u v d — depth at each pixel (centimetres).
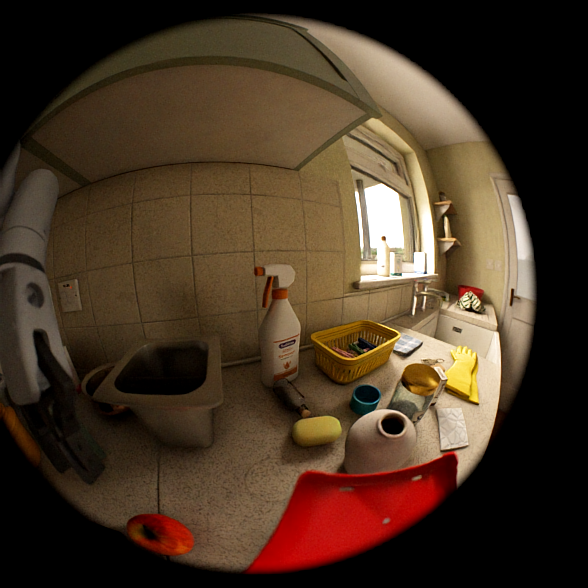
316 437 18.9
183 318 40.0
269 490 12.2
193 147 27.1
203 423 17.7
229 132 23.8
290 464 16.3
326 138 24.4
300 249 45.5
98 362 34.2
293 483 12.9
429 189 71.4
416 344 38.6
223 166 36.0
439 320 65.6
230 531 5.2
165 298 38.0
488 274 45.3
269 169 39.2
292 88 12.0
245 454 18.8
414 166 69.7
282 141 27.5
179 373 28.2
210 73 8.4
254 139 26.8
